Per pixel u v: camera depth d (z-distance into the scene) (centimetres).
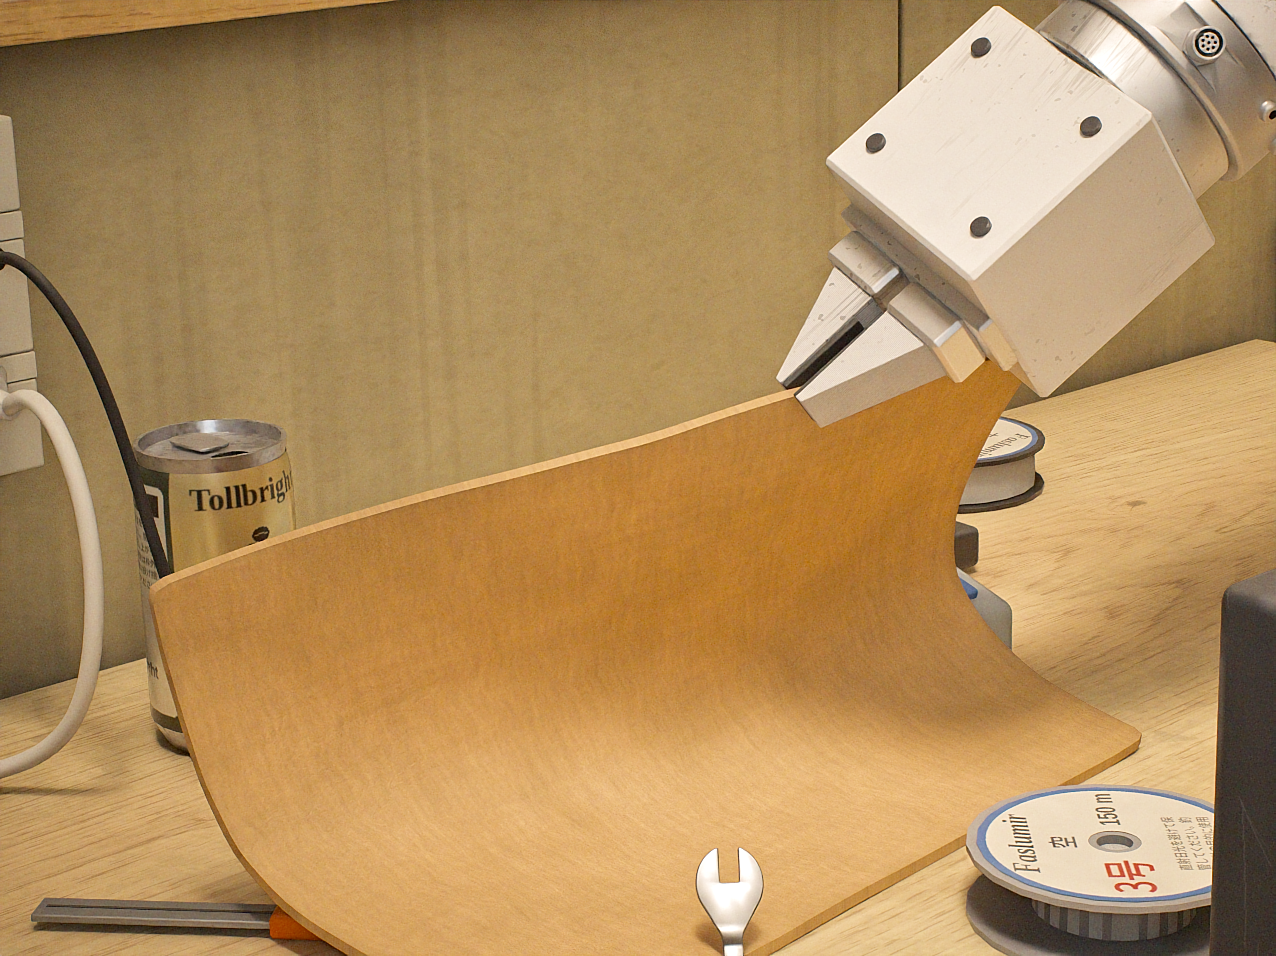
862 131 79.7
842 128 119.7
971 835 77.4
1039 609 102.4
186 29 96.7
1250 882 43.9
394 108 103.4
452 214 106.3
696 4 112.6
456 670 80.1
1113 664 96.6
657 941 75.2
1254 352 139.3
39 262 94.7
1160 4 76.3
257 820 76.9
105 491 98.3
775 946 75.5
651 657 83.7
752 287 118.0
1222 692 43.6
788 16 116.2
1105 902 73.0
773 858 80.6
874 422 81.8
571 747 82.6
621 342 113.5
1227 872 44.2
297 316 102.4
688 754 84.5
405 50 103.2
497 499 77.0
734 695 86.0
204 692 75.8
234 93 98.6
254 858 76.3
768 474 80.7
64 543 97.6
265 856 76.5
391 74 103.0
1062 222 75.6
